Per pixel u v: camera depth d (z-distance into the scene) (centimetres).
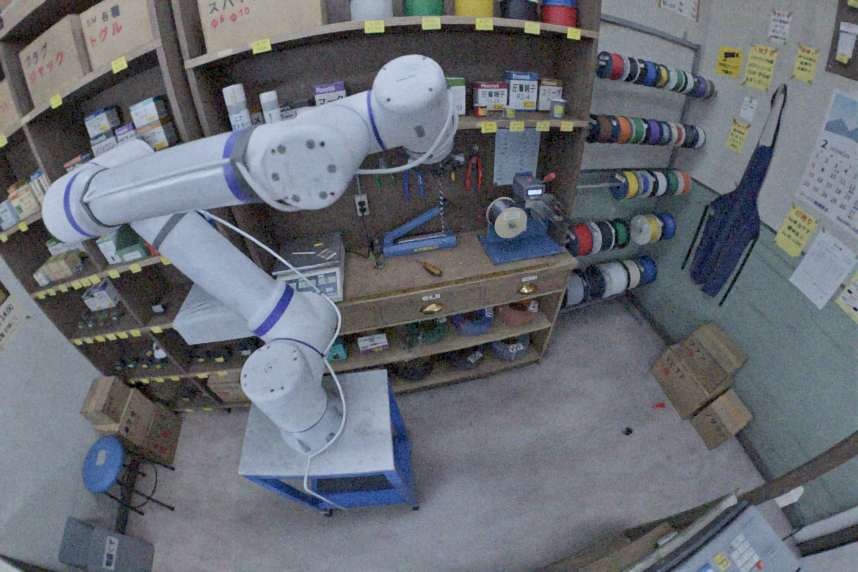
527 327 148.1
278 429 73.0
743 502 38.3
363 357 137.4
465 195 129.5
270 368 57.6
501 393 159.6
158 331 98.6
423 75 35.1
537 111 104.9
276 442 69.9
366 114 39.1
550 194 119.8
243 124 75.0
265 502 110.2
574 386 158.9
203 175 29.2
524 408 151.3
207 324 102.4
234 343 135.5
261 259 101.9
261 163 28.9
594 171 136.4
